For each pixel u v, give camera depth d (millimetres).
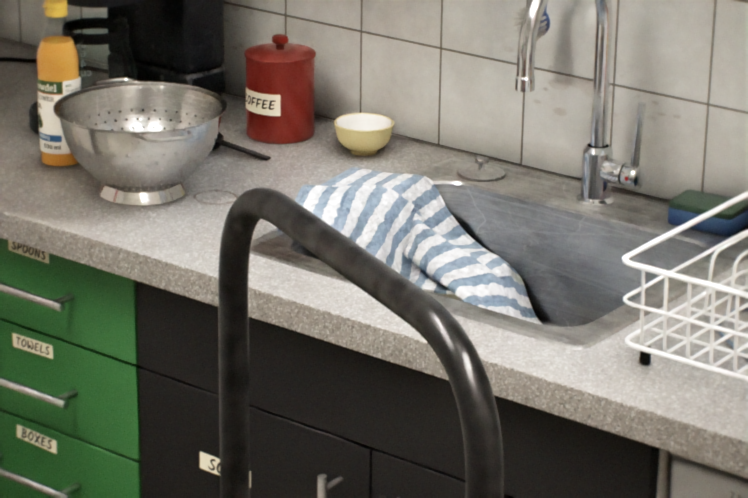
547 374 2464
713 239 2883
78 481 3076
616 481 2480
